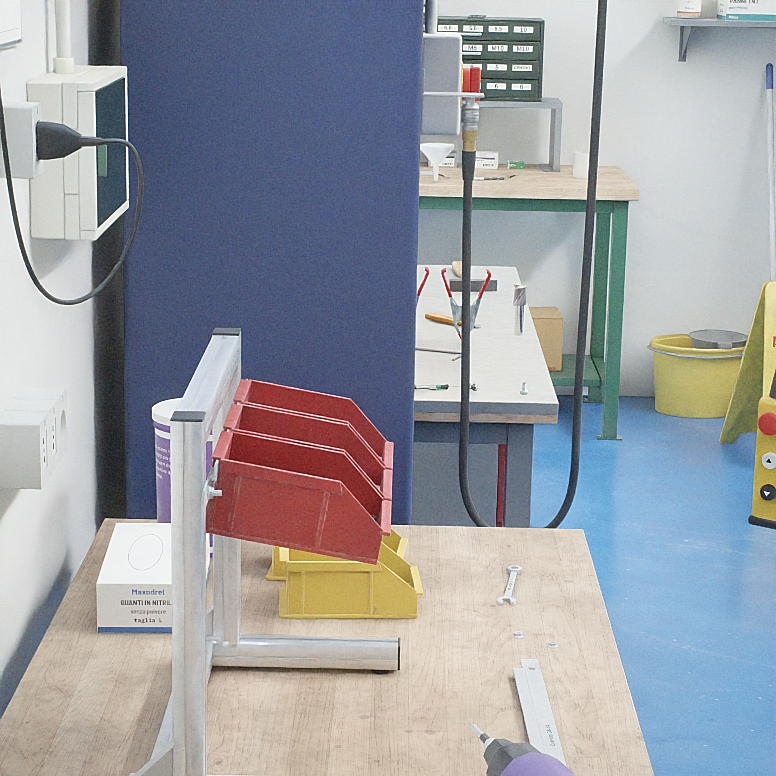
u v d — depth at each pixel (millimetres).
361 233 2858
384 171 2835
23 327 2387
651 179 7134
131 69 2804
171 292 2883
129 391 2922
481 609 2418
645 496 6034
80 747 1989
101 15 2940
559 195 6451
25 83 2366
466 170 2884
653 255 7203
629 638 4814
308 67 2800
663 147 7105
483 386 3597
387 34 2787
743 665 4651
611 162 7121
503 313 4290
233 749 1992
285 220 2855
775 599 5119
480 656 2261
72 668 2200
